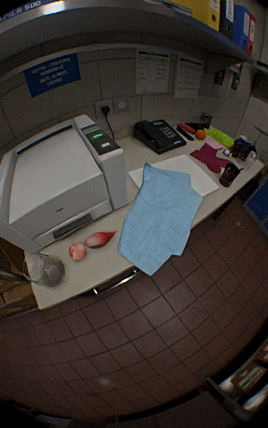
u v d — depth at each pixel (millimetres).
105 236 342
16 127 323
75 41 188
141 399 333
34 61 171
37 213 246
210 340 656
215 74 542
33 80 232
